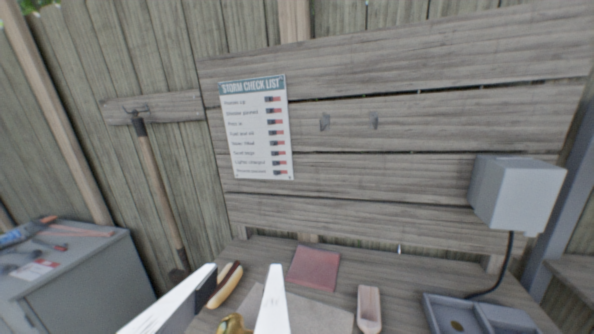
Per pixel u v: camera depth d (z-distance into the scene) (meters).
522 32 0.384
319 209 0.640
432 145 0.491
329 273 0.613
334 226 0.646
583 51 0.371
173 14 0.679
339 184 0.593
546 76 0.395
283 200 0.667
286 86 0.540
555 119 0.413
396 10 0.515
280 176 0.631
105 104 0.872
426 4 0.496
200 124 0.797
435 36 0.421
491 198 0.409
